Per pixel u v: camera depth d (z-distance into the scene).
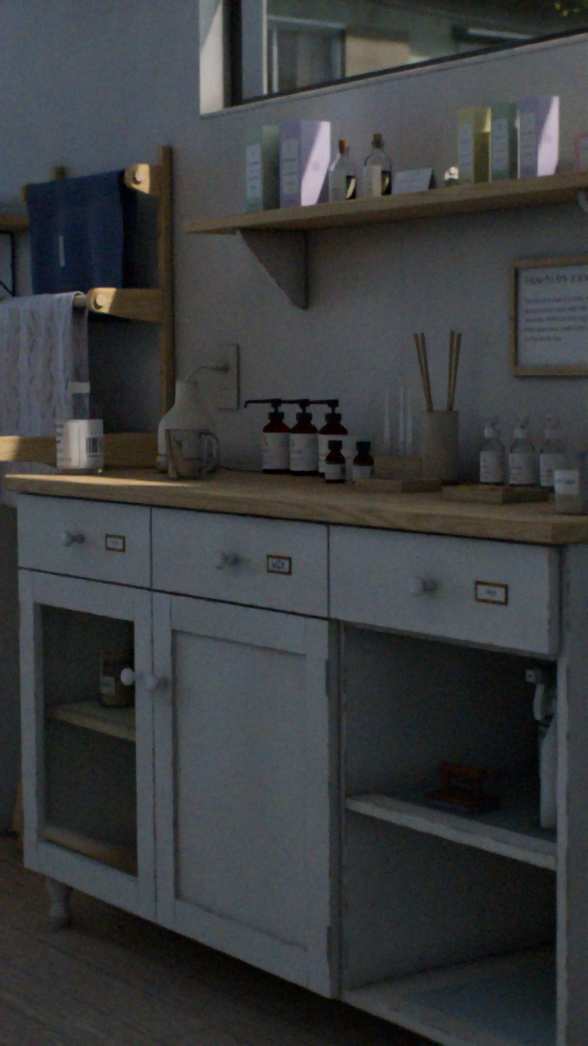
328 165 3.361
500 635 2.467
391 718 2.829
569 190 2.759
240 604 2.973
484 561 2.485
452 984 2.832
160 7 3.881
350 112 3.395
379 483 2.961
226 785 3.020
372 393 3.385
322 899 2.814
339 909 2.811
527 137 2.865
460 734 2.904
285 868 2.900
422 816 2.660
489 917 2.958
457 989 2.804
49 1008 3.131
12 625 4.291
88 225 3.966
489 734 2.937
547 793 2.572
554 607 2.396
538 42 3.104
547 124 2.856
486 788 2.832
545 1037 2.601
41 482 3.418
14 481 3.501
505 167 2.916
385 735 2.824
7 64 4.421
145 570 3.172
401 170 3.288
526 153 2.868
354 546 2.708
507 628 2.455
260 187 3.409
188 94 3.814
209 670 3.043
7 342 4.073
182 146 3.841
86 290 4.001
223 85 3.809
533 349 3.035
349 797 2.783
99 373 4.155
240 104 3.794
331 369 3.479
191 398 3.550
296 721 2.857
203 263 3.802
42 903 3.750
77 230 3.998
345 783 2.789
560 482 2.466
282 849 2.904
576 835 2.423
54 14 4.232
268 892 2.940
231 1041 2.970
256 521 2.902
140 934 3.538
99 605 3.302
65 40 4.199
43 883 3.896
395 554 2.633
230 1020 3.066
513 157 2.914
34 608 3.501
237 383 3.719
